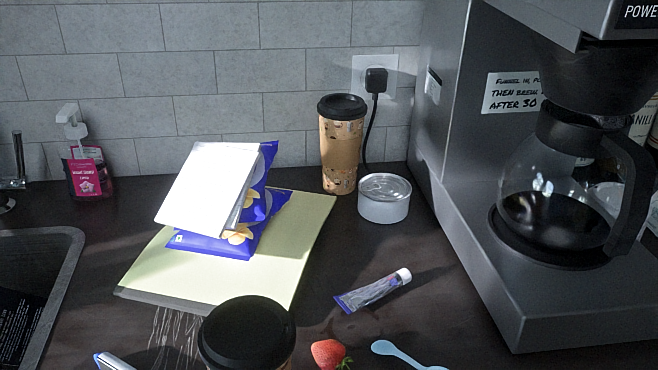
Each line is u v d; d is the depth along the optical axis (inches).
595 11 16.54
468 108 28.91
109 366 22.31
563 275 24.64
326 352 22.66
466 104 28.76
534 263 25.30
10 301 28.97
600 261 25.19
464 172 31.15
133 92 34.02
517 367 23.73
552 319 22.63
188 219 26.43
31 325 30.19
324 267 29.26
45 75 32.64
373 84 35.11
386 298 27.26
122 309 26.25
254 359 16.00
